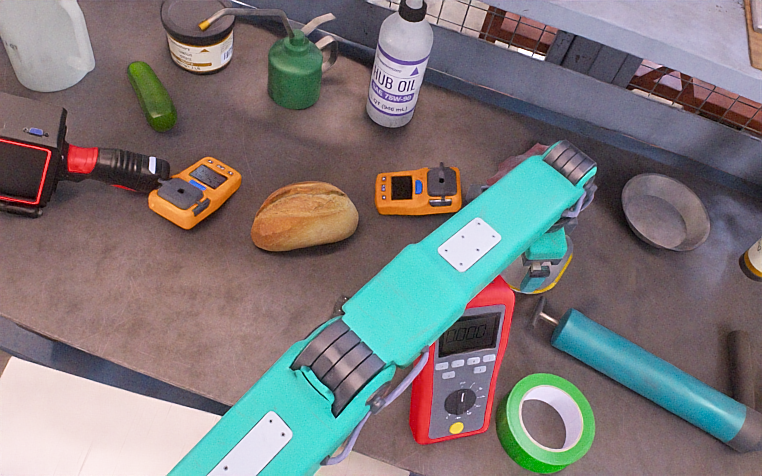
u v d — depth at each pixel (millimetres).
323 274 871
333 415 513
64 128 780
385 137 1028
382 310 543
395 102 990
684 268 984
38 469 791
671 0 702
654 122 1084
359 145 1010
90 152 822
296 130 1004
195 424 859
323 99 1051
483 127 1078
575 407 781
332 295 856
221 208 902
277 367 526
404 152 1018
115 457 818
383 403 529
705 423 804
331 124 1024
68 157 804
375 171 986
